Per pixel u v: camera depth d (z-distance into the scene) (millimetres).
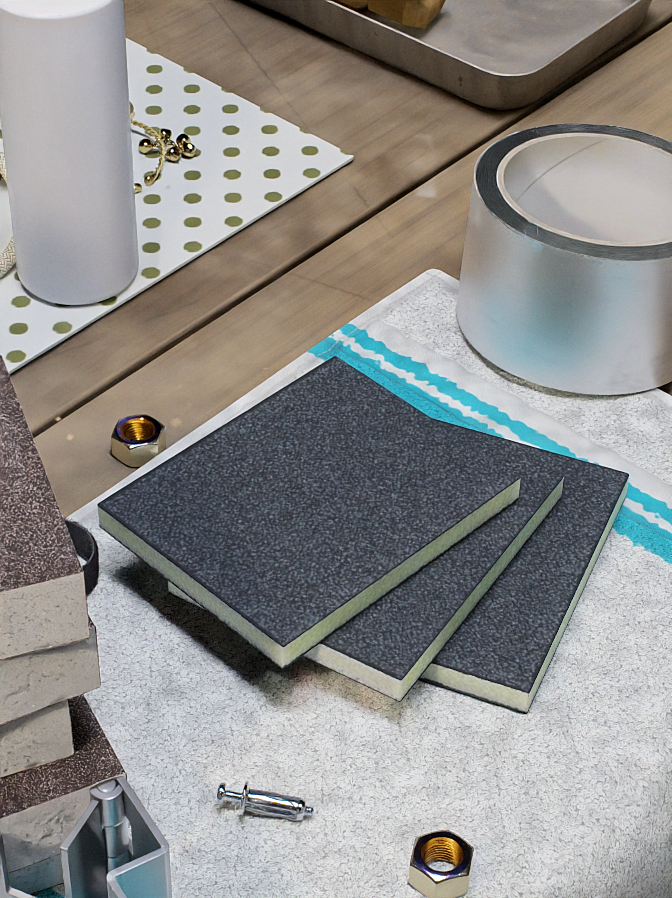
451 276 916
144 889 597
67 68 811
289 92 1023
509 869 676
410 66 1026
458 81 1008
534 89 1002
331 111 1011
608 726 720
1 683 601
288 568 726
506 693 721
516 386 854
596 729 719
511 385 855
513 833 686
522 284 827
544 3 1081
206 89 1018
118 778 611
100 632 750
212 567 726
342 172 974
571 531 775
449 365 864
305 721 720
